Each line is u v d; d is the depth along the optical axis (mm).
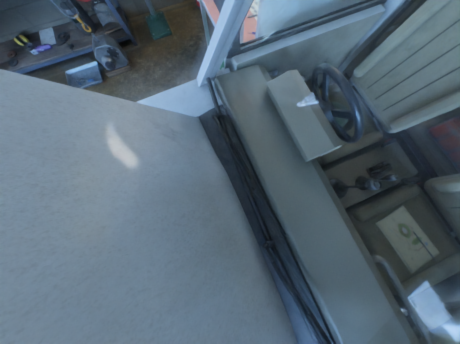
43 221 223
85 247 240
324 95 626
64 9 1720
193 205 420
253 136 606
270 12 683
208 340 304
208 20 2259
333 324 477
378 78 828
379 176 703
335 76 509
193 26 2235
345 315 483
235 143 628
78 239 239
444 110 657
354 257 524
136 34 2199
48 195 240
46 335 184
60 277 211
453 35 595
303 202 558
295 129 562
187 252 350
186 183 439
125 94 1995
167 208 364
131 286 257
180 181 427
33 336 178
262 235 563
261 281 487
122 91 2004
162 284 289
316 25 695
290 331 494
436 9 598
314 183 577
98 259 244
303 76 958
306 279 528
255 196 584
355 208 855
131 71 2069
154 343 247
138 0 2129
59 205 242
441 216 1105
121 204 302
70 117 324
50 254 214
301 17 768
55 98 323
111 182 310
